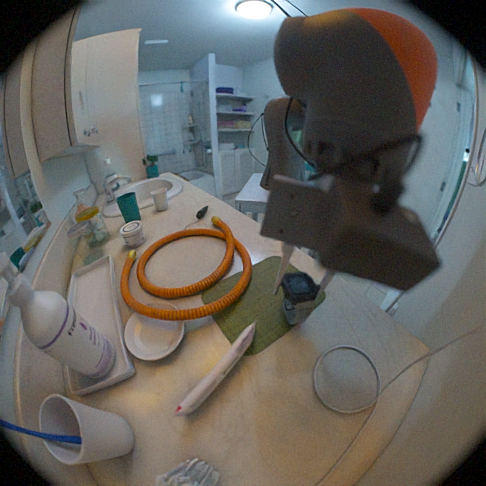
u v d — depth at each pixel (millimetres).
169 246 402
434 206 904
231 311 266
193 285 287
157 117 2060
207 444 117
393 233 57
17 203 138
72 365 114
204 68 1516
